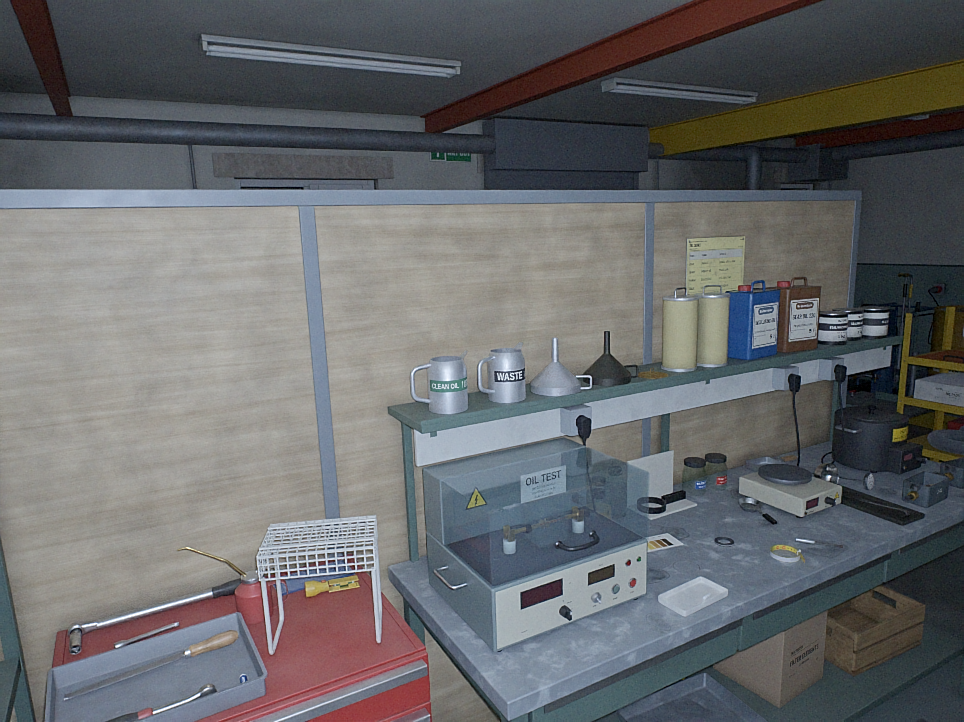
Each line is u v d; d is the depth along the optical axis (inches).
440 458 68.47
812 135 264.17
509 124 198.31
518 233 78.22
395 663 54.64
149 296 60.34
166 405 62.49
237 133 162.94
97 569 61.82
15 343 55.98
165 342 61.59
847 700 90.02
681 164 244.17
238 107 168.91
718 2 100.26
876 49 135.85
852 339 103.01
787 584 69.59
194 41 114.41
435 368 68.62
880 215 269.52
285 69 135.13
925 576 135.42
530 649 60.11
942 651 99.51
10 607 57.32
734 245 96.01
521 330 80.58
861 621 106.89
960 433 152.53
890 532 80.19
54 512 59.37
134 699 51.15
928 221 254.09
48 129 144.61
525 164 203.13
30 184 150.50
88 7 96.51
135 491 62.35
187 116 163.65
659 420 94.40
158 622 61.59
